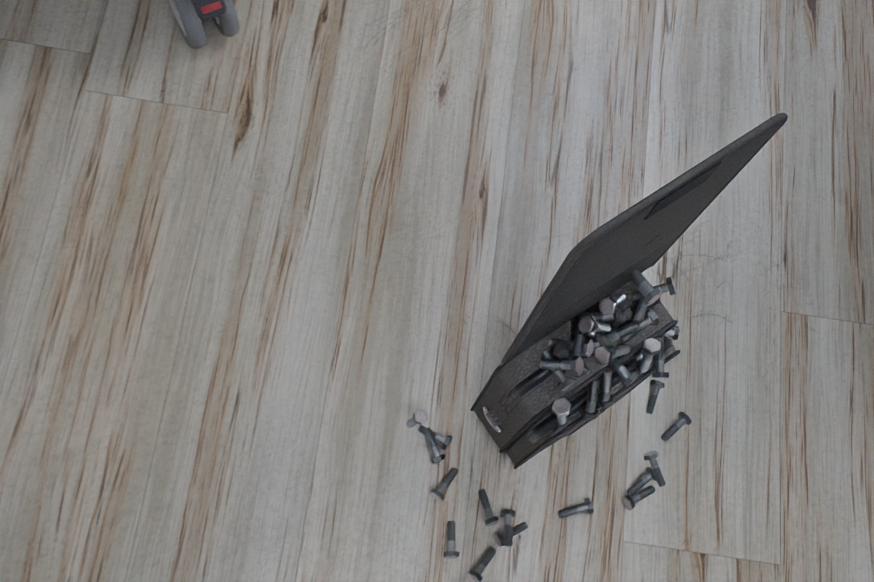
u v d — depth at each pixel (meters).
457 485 1.103
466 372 1.146
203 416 1.104
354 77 1.258
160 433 1.094
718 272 1.213
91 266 1.149
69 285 1.140
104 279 1.145
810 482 1.138
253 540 1.066
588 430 1.136
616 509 1.109
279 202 1.194
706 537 1.108
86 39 1.243
